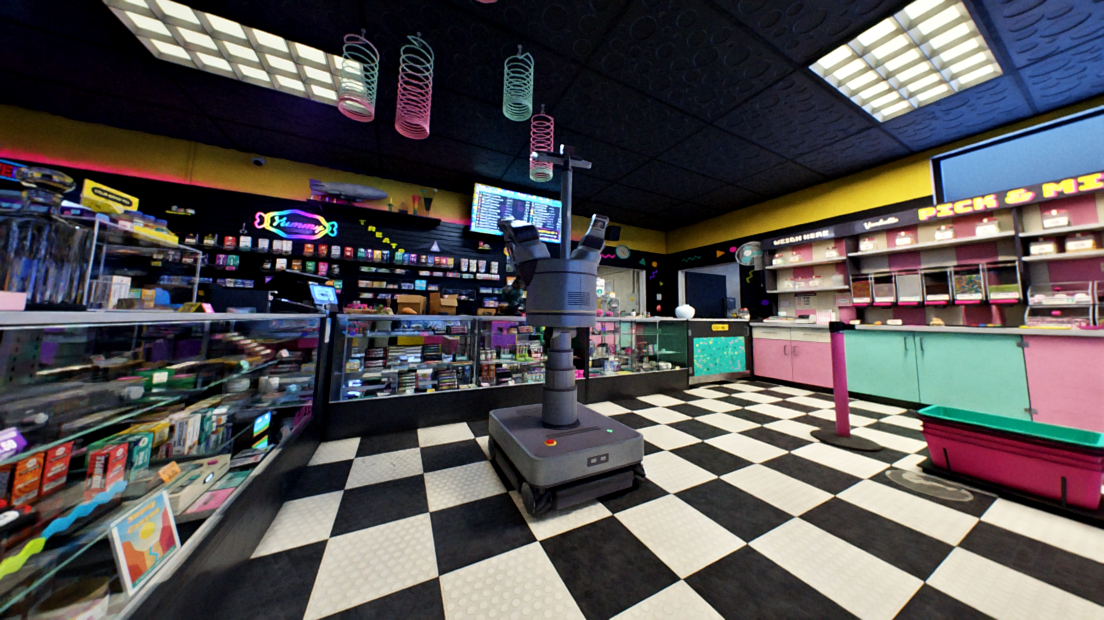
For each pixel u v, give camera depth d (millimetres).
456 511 1099
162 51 1869
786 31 1657
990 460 1279
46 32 1715
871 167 3101
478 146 2812
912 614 735
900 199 2912
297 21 1639
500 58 1852
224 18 1617
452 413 1988
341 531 990
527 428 1352
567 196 1495
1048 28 1622
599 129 2540
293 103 2278
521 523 1040
